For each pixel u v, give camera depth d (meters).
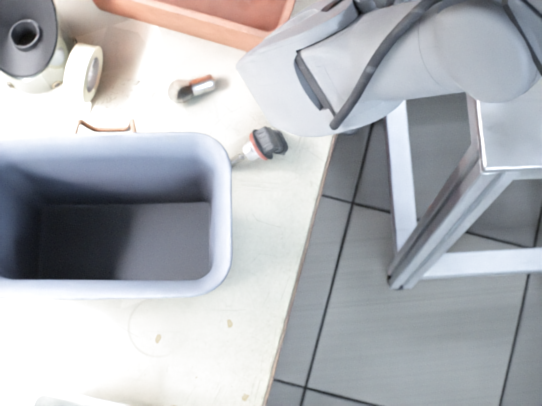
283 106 0.724
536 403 1.637
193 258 0.883
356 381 1.650
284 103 0.721
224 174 0.762
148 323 0.875
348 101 0.658
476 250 1.698
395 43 0.610
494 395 1.641
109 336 0.872
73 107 0.919
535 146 0.896
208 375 0.864
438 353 1.659
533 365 1.652
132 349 0.870
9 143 0.769
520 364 1.653
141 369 0.866
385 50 0.609
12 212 0.814
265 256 0.887
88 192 0.855
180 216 0.891
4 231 0.796
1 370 0.866
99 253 0.885
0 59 0.879
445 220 1.113
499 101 0.567
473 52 0.554
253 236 0.891
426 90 0.618
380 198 1.720
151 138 0.767
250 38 0.881
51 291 0.744
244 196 0.900
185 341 0.871
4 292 0.742
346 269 1.693
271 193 0.900
